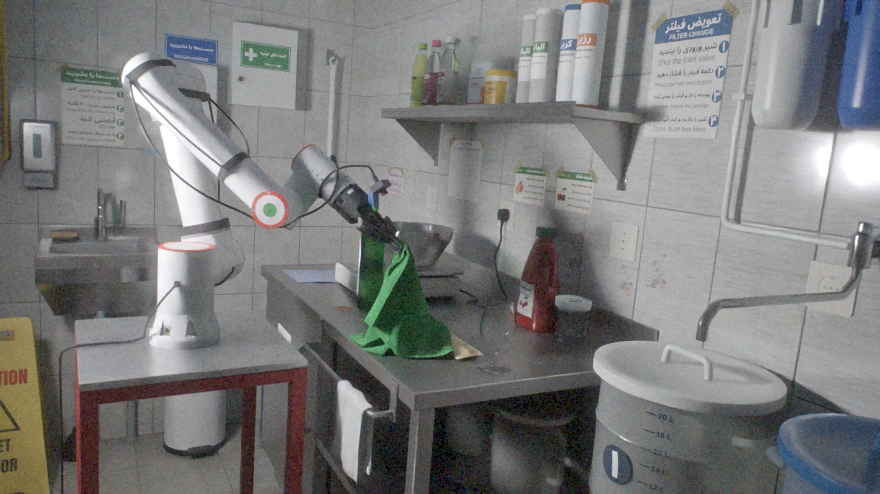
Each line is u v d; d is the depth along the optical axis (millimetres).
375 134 2899
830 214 1119
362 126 2970
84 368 1222
